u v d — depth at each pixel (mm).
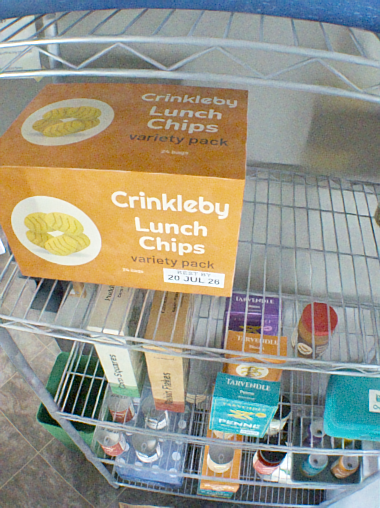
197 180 467
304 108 764
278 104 767
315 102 751
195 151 496
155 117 552
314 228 991
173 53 716
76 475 1643
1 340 645
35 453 1695
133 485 1496
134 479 1444
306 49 255
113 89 614
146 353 707
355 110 748
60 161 479
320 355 985
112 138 514
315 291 1166
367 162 830
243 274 1153
